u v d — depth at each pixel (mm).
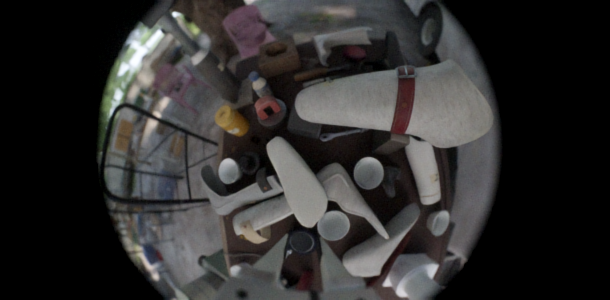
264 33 1152
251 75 358
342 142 385
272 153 326
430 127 140
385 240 228
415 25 1476
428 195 244
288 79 480
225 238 377
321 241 122
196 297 337
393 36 345
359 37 468
